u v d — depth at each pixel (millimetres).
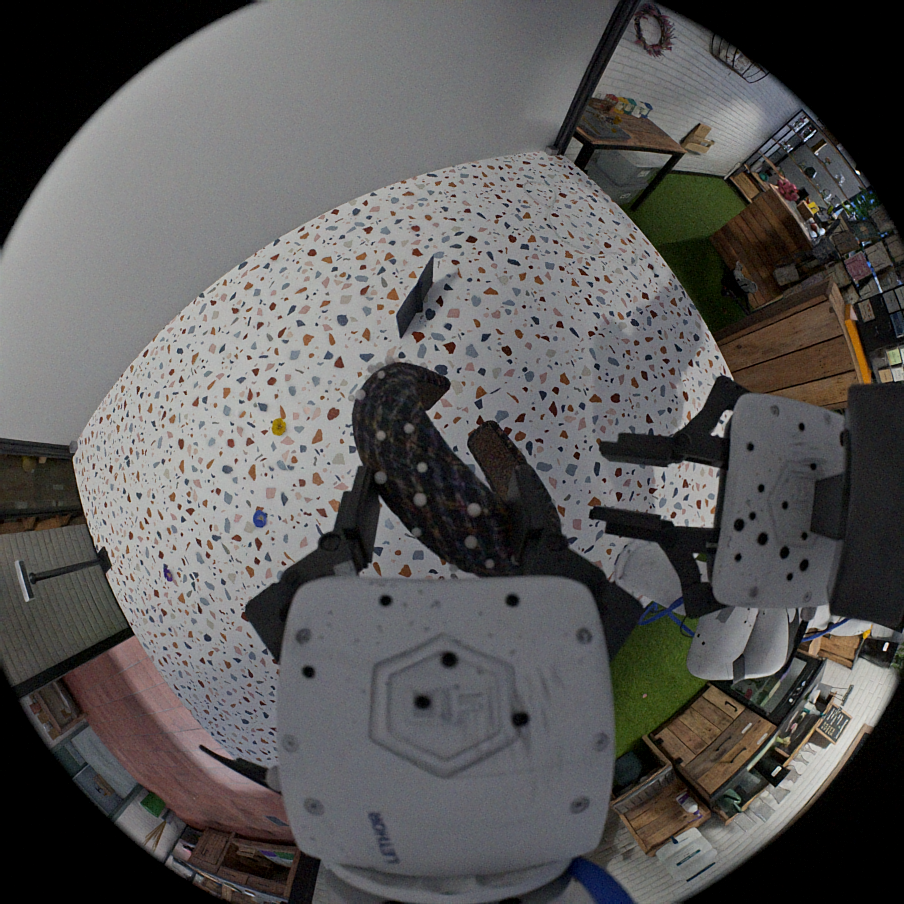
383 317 555
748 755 618
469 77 298
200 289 510
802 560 75
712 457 124
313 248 549
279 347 537
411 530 159
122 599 465
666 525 140
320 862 681
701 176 1714
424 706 65
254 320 534
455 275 570
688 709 1339
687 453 133
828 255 508
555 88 353
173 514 501
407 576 540
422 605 89
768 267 1229
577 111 425
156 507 496
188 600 494
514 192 594
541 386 574
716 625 293
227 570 509
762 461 97
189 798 963
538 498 150
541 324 580
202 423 517
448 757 55
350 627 83
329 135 345
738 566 98
